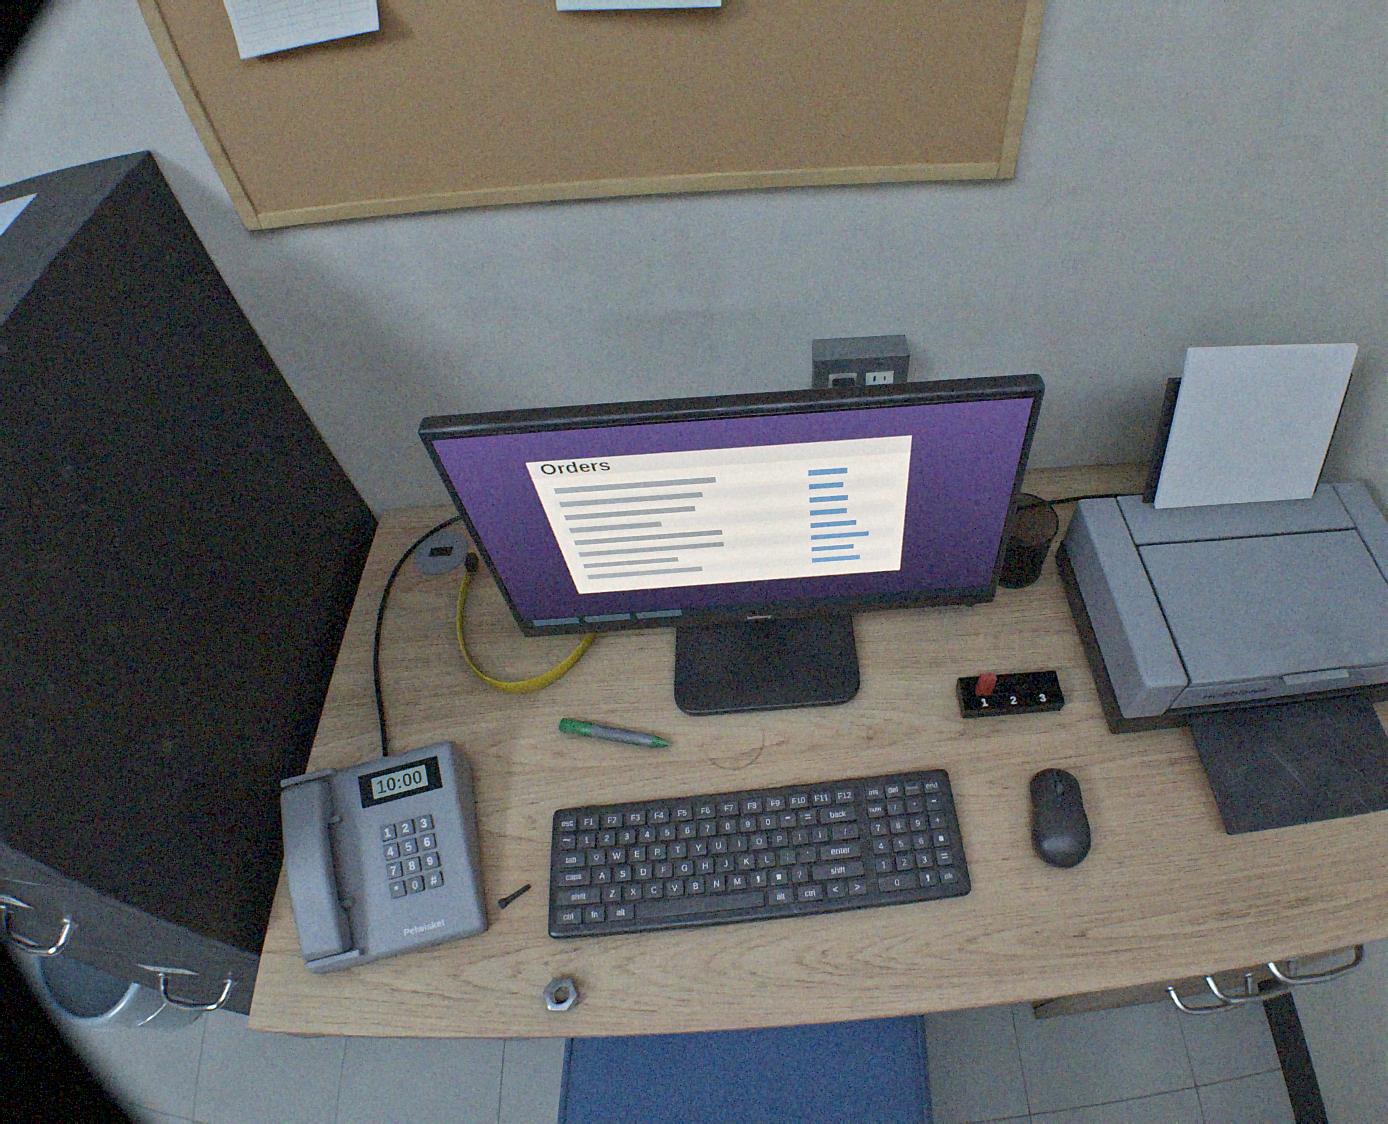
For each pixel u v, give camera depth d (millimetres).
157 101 666
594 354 963
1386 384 1022
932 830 841
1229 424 909
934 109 743
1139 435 1156
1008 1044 1321
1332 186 843
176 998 1232
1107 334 999
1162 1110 1240
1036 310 961
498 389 995
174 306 743
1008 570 1070
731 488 733
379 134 712
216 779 762
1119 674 884
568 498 728
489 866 832
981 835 852
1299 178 834
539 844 848
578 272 871
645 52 681
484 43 660
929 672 977
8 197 668
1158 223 874
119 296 664
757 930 793
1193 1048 1301
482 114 710
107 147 690
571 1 631
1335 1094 1117
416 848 796
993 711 925
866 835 838
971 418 690
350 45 645
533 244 839
